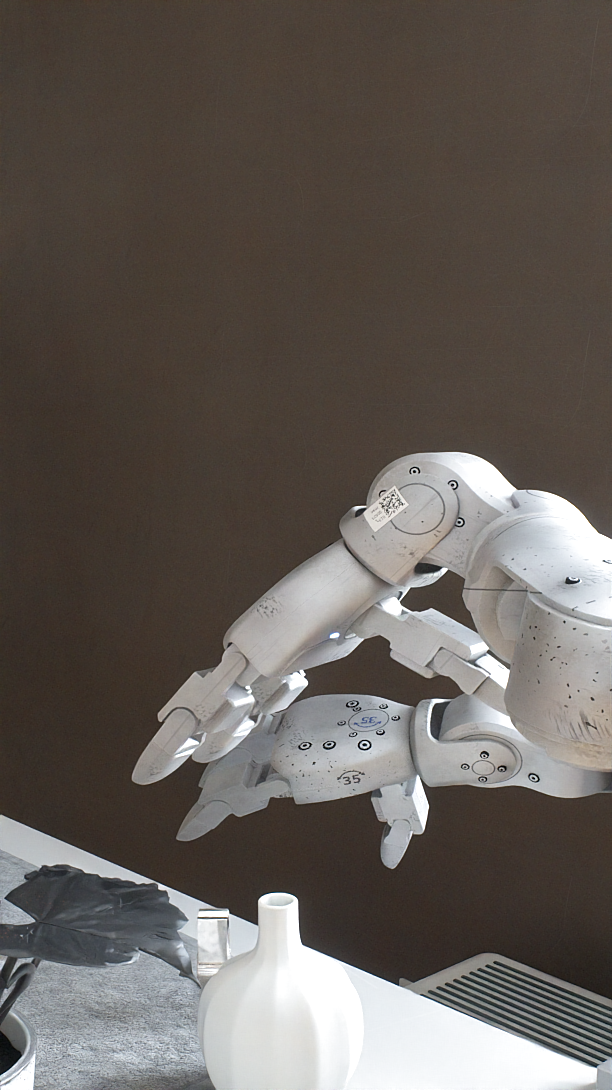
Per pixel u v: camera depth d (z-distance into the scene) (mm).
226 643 710
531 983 1360
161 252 1764
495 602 593
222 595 1790
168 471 1827
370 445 1562
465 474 668
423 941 1632
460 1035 890
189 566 1828
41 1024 901
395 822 930
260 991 772
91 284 1879
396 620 698
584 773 860
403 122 1452
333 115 1520
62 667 2084
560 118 1316
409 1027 900
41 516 2057
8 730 2227
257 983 775
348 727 899
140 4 1716
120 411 1879
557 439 1381
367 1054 869
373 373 1541
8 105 1949
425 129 1433
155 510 1860
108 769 2042
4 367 2063
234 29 1606
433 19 1402
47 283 1951
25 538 2098
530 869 1497
